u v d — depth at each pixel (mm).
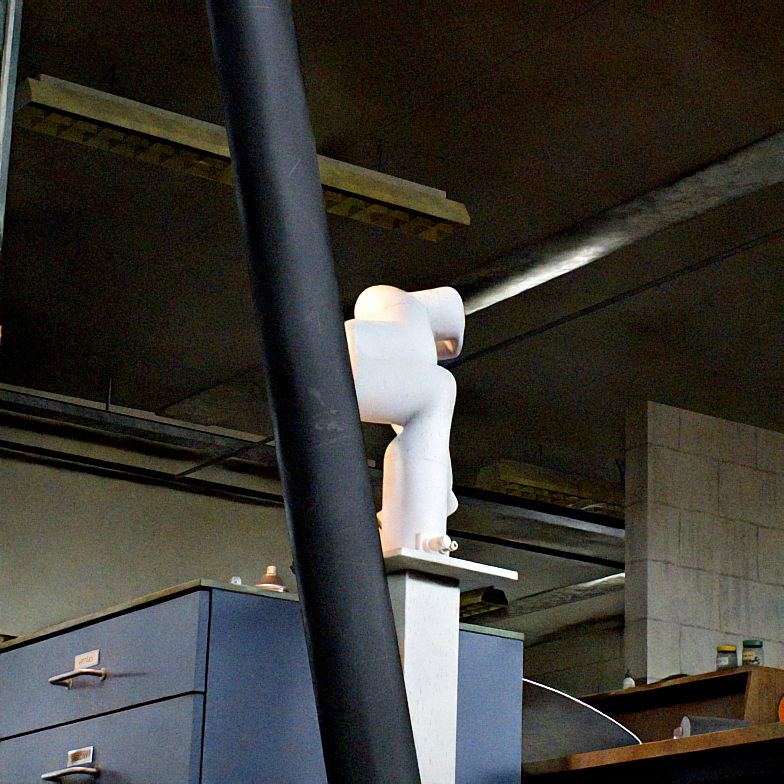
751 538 10164
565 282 8626
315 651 676
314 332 699
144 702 3507
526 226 8099
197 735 3370
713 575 9989
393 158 7561
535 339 9290
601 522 11281
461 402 10111
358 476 690
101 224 8234
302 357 696
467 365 9620
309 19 6580
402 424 3447
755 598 10098
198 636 3408
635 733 7508
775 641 10108
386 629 677
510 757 3676
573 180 7685
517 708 3705
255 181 715
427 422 3408
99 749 3602
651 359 9506
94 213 8137
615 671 14665
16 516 9962
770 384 9748
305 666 3498
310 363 695
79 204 8057
